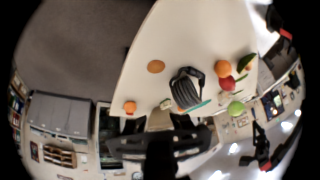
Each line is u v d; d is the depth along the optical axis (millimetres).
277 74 747
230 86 258
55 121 995
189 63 236
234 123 4498
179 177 60
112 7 445
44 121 802
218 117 5795
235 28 120
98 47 772
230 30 129
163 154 83
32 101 655
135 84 295
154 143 103
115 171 1268
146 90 340
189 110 689
